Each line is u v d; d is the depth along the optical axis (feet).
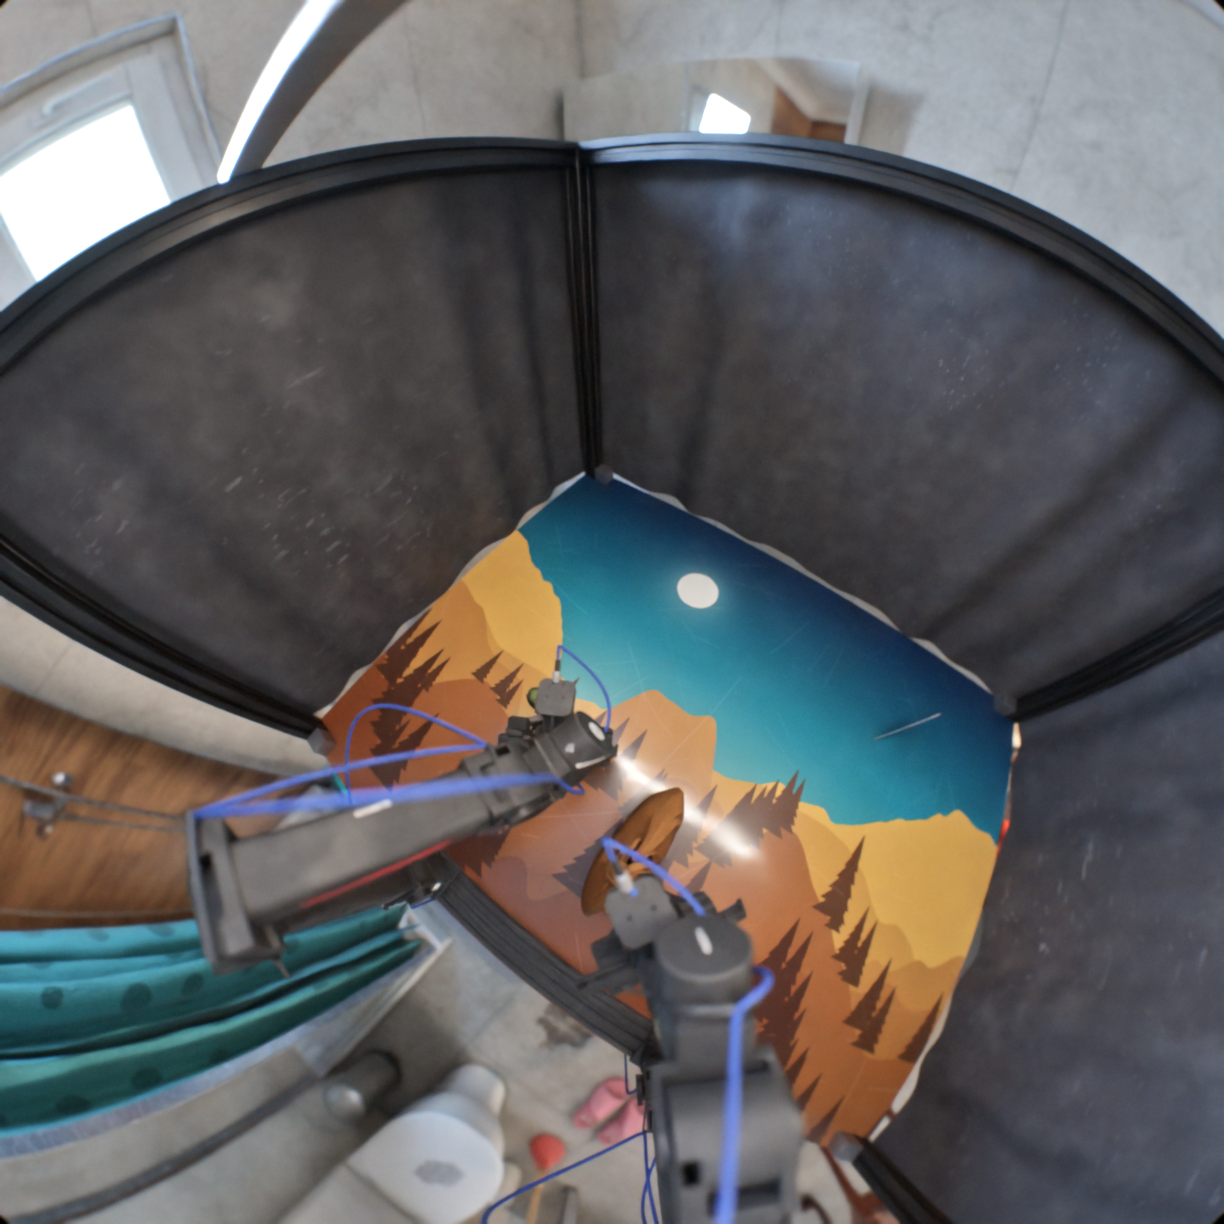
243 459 1.034
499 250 1.371
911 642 2.232
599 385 2.449
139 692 1.670
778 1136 0.219
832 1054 0.966
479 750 1.923
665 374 2.121
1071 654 1.347
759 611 2.395
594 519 2.877
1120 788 0.829
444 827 0.753
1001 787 1.608
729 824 1.695
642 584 2.525
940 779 1.704
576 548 2.712
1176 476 0.532
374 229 0.905
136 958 0.636
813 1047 1.007
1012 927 1.000
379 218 0.886
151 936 0.825
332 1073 1.975
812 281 1.211
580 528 2.824
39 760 0.888
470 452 2.066
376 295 1.106
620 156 1.044
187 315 0.590
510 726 1.598
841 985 1.173
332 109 0.806
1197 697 0.542
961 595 1.758
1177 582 0.677
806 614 2.377
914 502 1.665
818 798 1.732
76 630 0.569
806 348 1.477
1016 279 0.660
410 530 1.979
